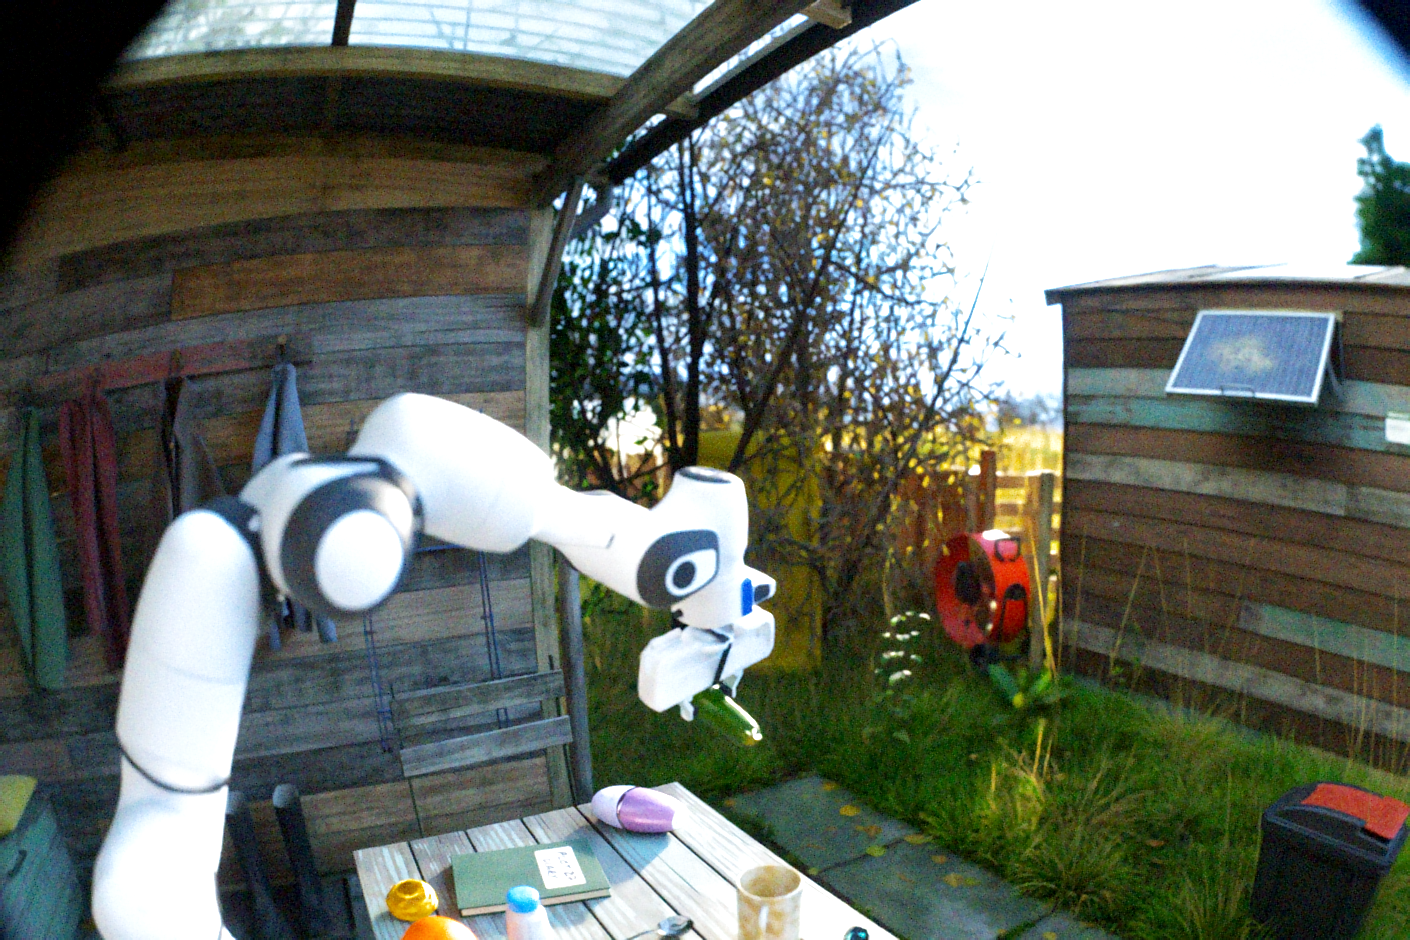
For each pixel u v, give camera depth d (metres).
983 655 4.107
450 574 2.170
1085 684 3.691
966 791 2.521
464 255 1.996
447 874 1.029
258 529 0.482
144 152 1.335
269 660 1.901
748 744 0.931
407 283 1.925
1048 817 2.495
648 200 3.778
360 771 2.100
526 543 2.280
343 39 1.144
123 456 1.542
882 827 2.594
